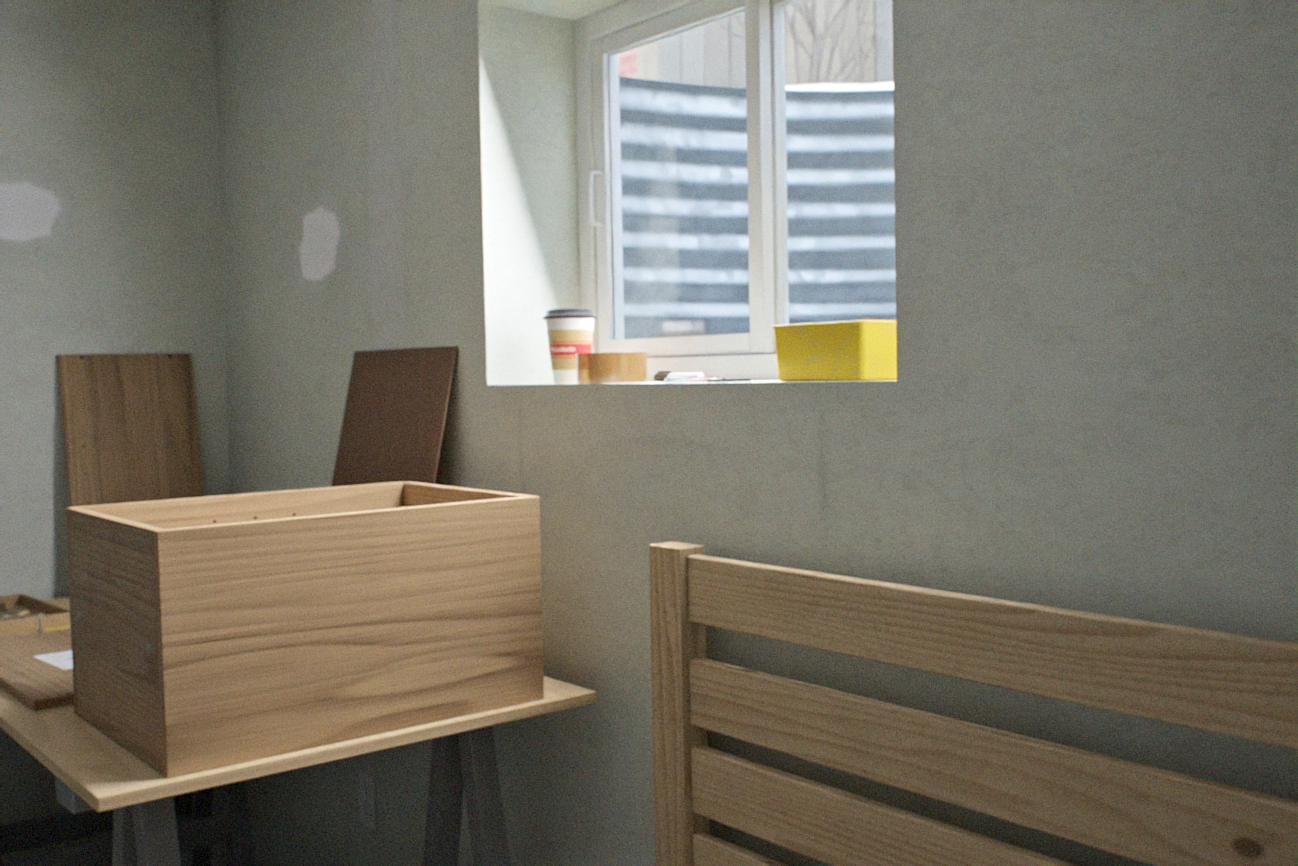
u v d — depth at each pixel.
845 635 1.494
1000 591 1.399
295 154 2.758
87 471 2.869
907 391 1.487
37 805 2.875
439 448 2.244
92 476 2.874
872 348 1.594
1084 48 1.290
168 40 3.015
